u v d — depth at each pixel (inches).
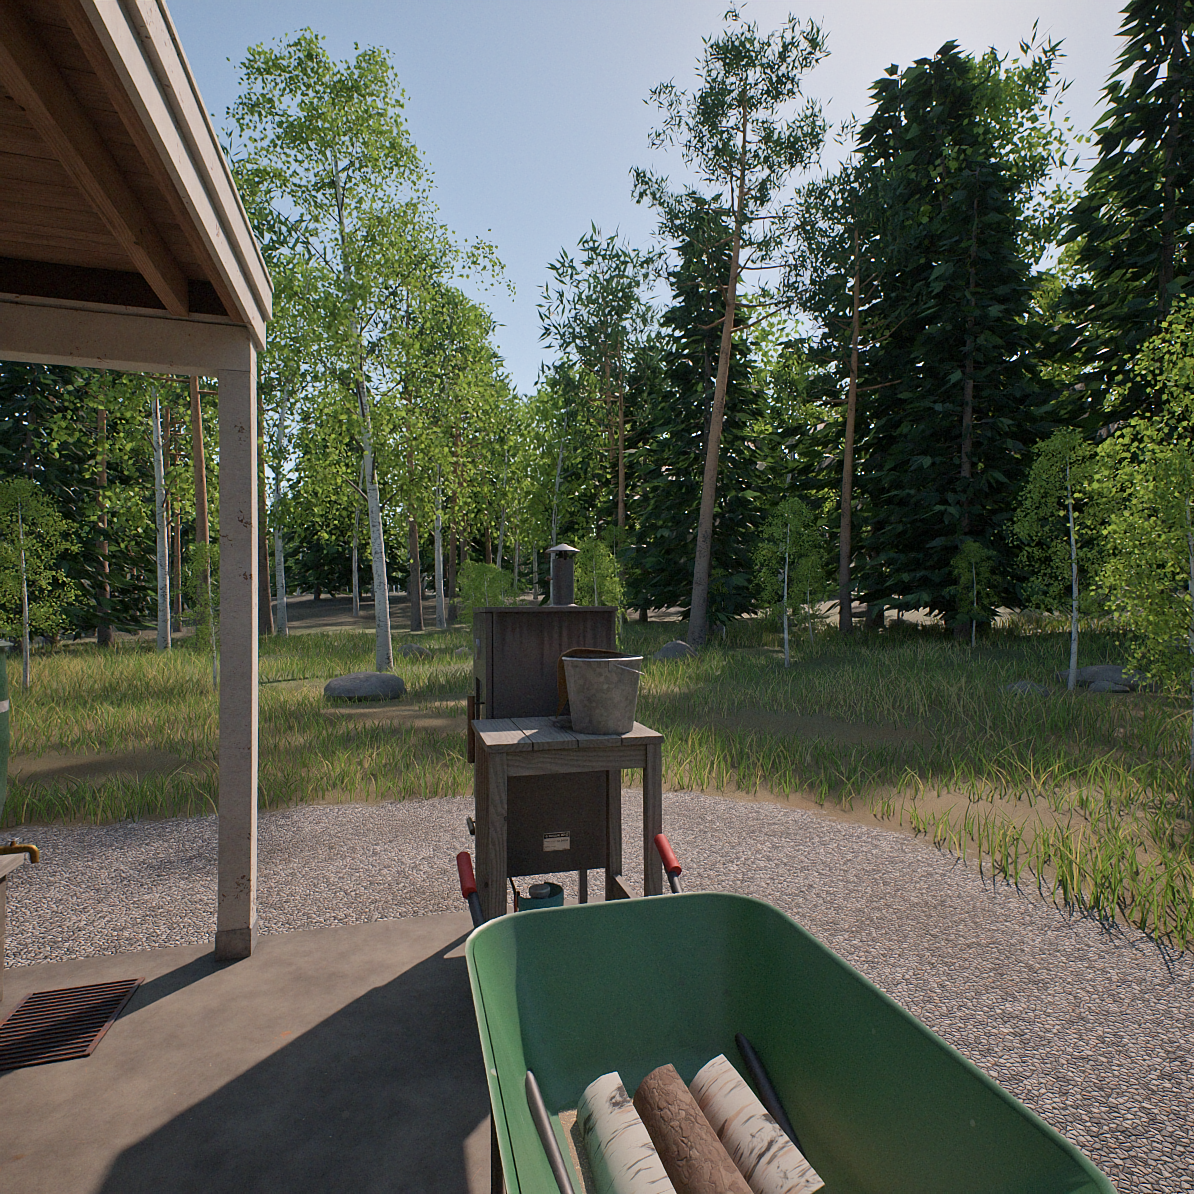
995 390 661.49
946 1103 36.45
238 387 97.44
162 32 58.82
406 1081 71.03
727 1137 43.02
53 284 91.75
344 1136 64.03
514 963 51.63
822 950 48.23
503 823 72.38
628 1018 51.90
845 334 787.15
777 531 541.24
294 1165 60.96
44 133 61.66
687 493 788.97
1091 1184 29.51
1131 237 580.94
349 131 553.44
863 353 727.94
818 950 48.39
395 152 574.62
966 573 612.71
